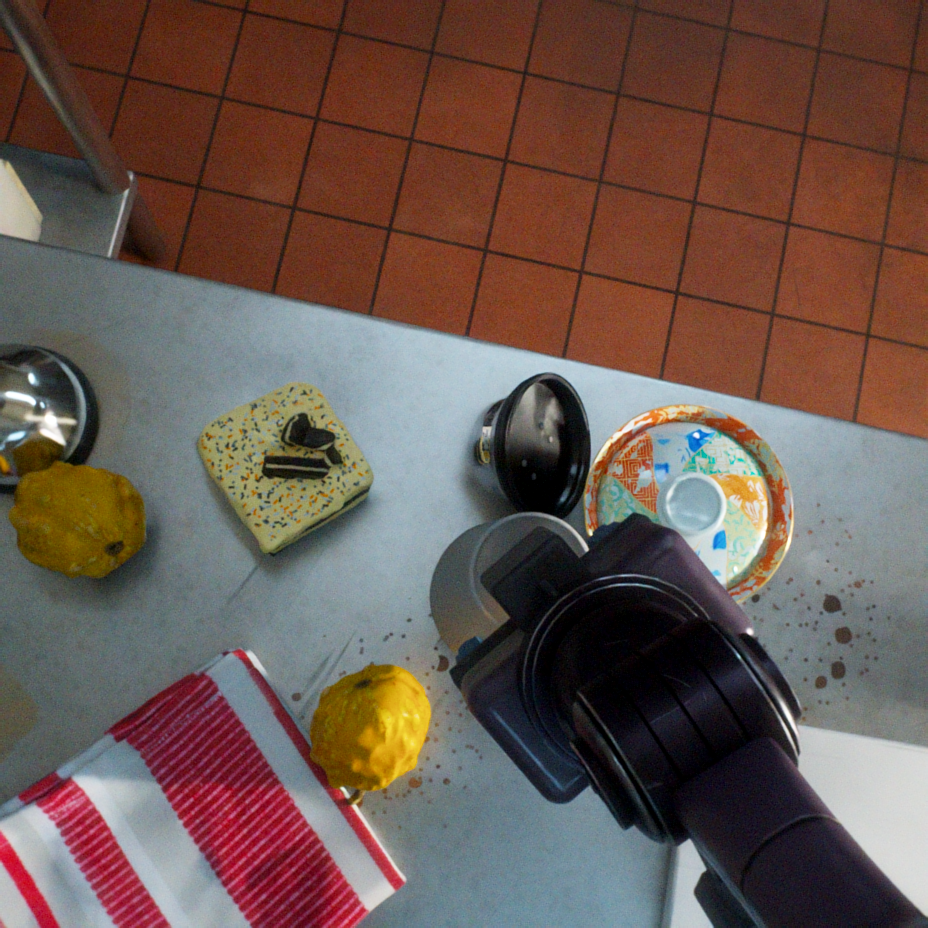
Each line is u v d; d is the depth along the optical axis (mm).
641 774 312
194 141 1885
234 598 701
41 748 682
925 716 706
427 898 677
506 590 421
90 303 727
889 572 720
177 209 1865
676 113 1928
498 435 652
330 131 1897
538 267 1874
